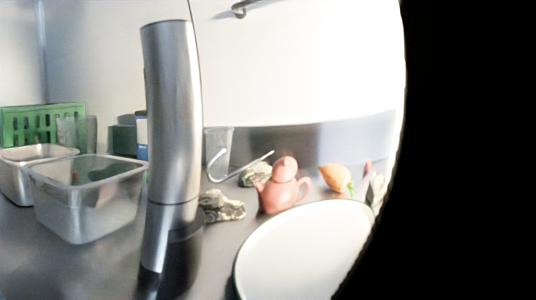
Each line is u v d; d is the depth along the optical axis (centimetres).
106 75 101.6
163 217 20.6
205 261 20.0
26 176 49.6
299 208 17.0
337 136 20.7
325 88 26.8
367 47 12.9
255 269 13.0
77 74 119.8
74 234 36.1
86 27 112.4
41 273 26.1
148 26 23.1
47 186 51.2
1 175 57.2
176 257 17.0
